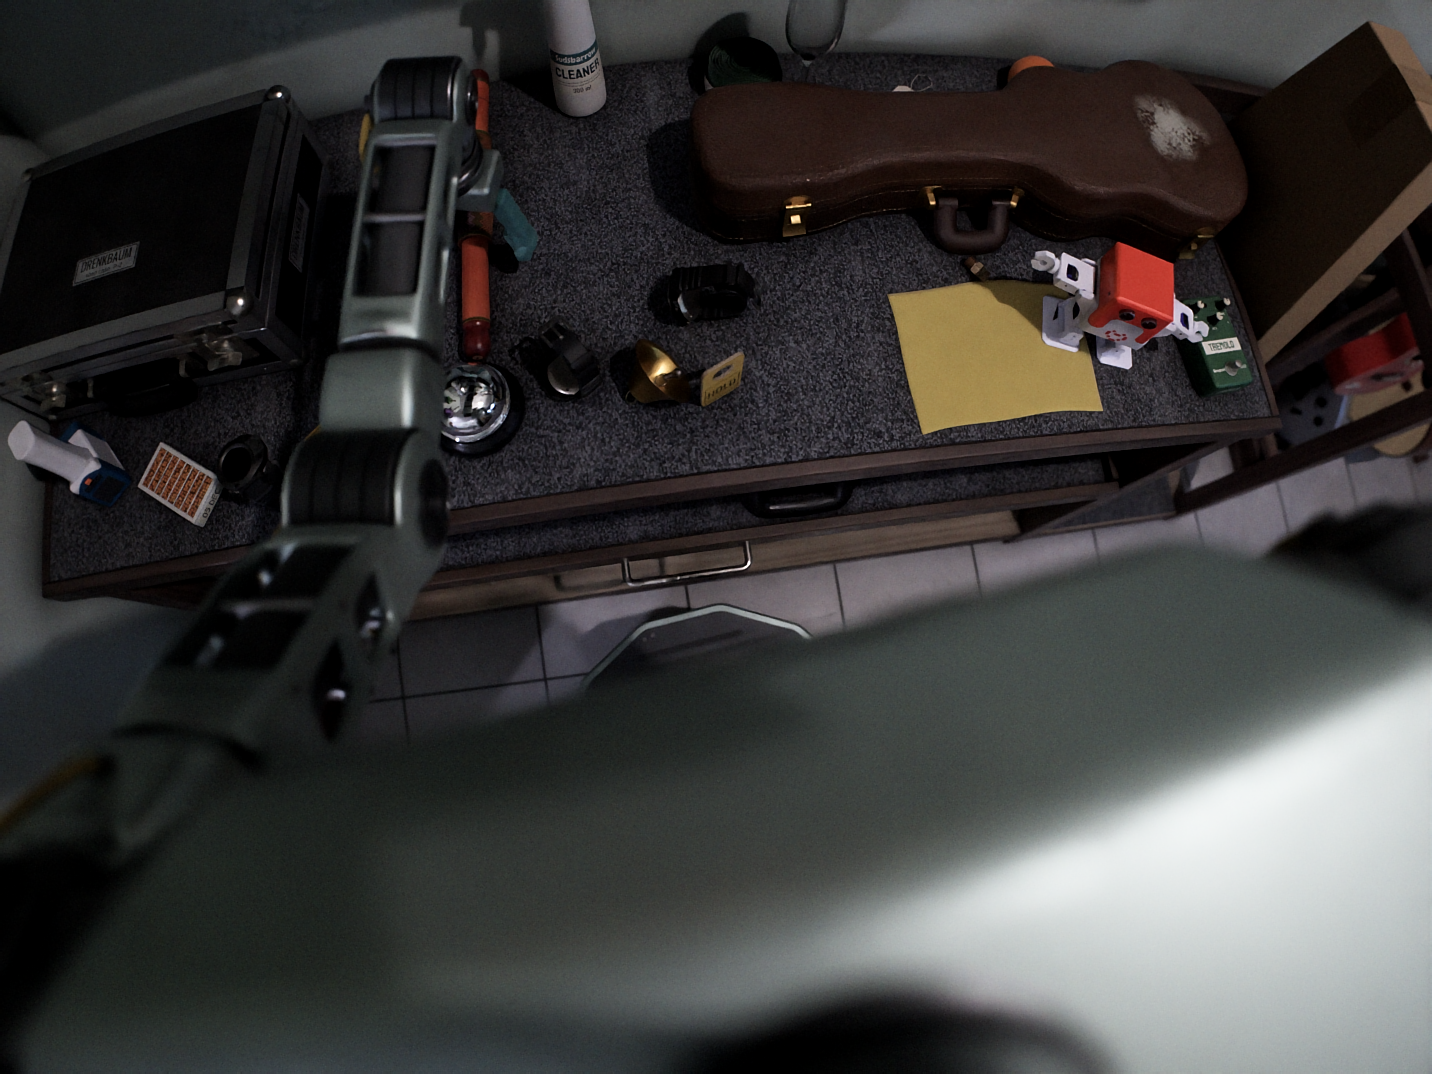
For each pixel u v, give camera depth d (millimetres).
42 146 586
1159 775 103
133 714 222
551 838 107
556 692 1432
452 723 165
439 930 95
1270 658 115
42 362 522
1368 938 99
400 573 383
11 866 142
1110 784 103
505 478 684
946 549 1548
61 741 622
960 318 753
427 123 433
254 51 600
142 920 96
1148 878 98
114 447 647
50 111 546
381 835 109
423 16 633
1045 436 742
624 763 118
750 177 644
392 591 371
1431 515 176
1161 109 711
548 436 694
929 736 115
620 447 699
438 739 127
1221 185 704
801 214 700
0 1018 107
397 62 422
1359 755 104
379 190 435
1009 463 1082
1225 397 775
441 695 1408
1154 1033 94
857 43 793
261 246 571
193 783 191
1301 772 103
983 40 798
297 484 372
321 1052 83
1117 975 95
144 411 636
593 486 691
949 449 728
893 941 93
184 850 108
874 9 737
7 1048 103
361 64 673
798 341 732
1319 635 117
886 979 92
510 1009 88
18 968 118
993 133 679
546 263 721
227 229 553
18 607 584
